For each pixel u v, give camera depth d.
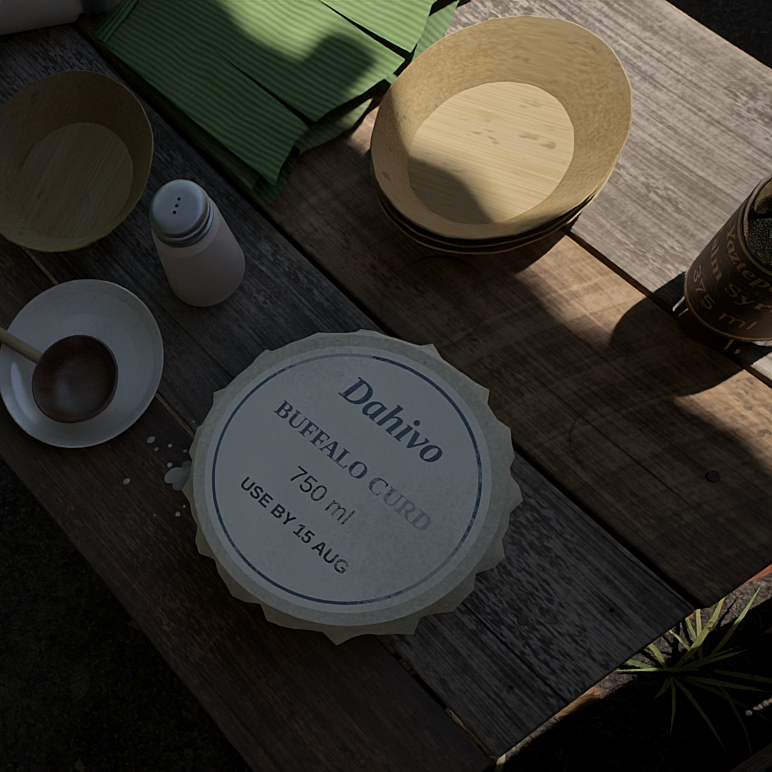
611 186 0.627
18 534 1.494
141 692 1.394
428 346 0.578
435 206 0.628
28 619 1.464
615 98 0.587
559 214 0.576
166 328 0.694
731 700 1.166
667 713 1.215
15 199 0.740
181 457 0.673
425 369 0.563
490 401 0.622
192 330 0.688
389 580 0.548
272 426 0.582
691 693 1.212
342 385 0.575
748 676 1.181
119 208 0.717
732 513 0.576
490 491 0.542
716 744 1.196
